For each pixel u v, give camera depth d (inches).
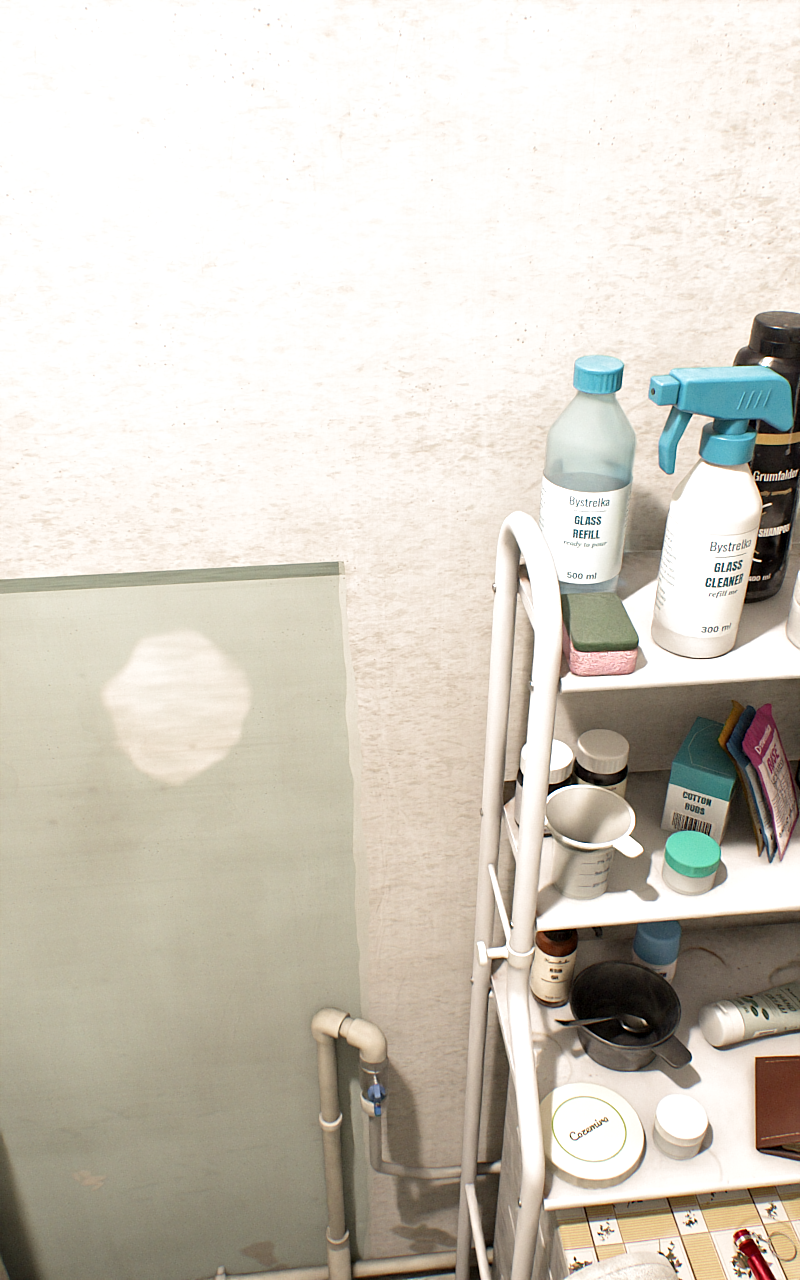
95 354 31.91
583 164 30.48
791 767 42.82
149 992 47.48
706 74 29.54
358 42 28.19
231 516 35.30
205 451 33.97
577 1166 38.45
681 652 31.56
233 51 27.99
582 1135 39.42
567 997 44.80
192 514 35.11
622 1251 38.59
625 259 32.09
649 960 44.58
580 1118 39.99
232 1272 61.08
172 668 38.28
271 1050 50.62
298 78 28.50
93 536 35.15
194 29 27.62
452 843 44.56
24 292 30.72
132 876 43.57
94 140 28.78
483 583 37.79
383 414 33.94
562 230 31.42
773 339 29.96
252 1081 51.74
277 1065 51.28
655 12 28.57
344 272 31.40
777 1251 38.61
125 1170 54.58
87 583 36.04
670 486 36.48
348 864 44.53
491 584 37.85
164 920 45.14
